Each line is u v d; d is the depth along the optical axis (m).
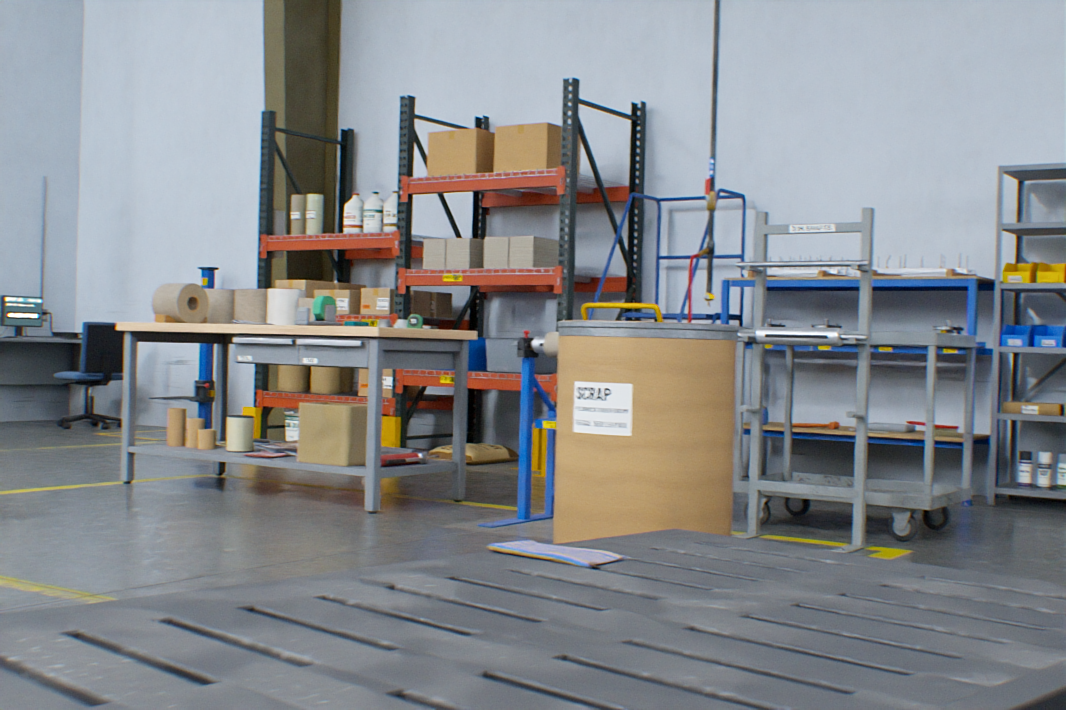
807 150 8.241
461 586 1.854
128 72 11.840
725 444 3.941
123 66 11.879
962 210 7.703
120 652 1.450
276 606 1.679
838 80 8.134
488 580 1.908
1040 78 7.467
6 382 11.444
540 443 8.434
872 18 8.018
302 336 6.316
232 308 7.373
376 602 1.723
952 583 1.988
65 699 1.224
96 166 12.072
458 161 8.599
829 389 8.143
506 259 8.377
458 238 8.592
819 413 8.178
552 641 1.523
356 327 6.080
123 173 11.861
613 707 1.262
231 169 11.091
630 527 3.824
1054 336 6.937
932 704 1.291
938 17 7.794
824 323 7.751
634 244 8.850
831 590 1.905
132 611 1.626
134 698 1.234
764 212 5.673
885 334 5.631
